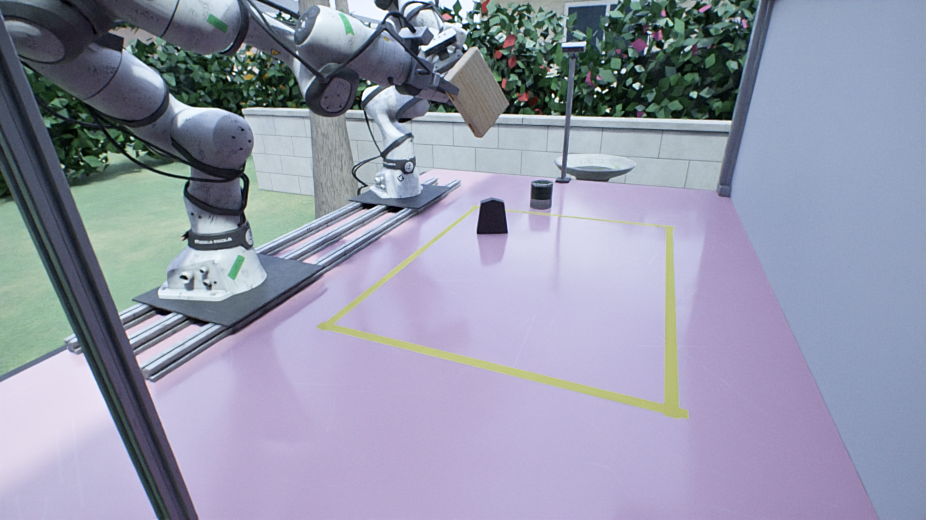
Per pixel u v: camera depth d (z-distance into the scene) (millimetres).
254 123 4572
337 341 869
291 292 1045
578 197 1728
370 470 592
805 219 887
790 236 958
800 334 823
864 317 614
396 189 1636
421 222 1499
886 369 546
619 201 1669
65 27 561
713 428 647
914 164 555
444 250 1274
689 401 698
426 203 1583
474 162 3717
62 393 746
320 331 902
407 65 837
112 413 315
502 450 618
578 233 1375
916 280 516
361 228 1457
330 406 705
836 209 755
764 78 1426
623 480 570
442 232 1407
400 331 896
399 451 620
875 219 626
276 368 795
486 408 693
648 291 1027
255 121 4556
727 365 777
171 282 976
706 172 3031
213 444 639
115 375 298
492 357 812
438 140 3778
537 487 564
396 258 1229
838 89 826
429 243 1324
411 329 902
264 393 736
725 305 962
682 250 1238
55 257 258
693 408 684
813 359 752
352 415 686
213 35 653
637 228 1404
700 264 1153
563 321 918
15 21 535
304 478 583
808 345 781
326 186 3717
